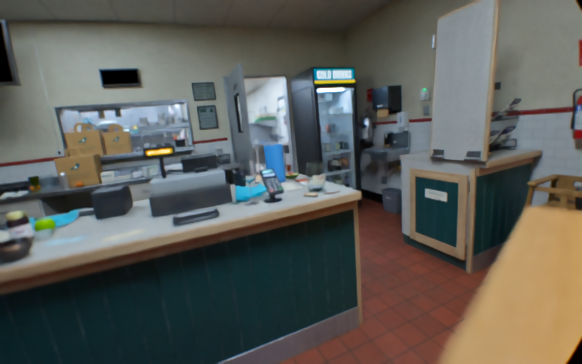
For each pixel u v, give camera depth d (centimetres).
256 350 134.5
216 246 119.4
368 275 213.8
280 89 681.8
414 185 233.6
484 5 168.2
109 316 106.0
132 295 108.3
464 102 185.8
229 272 123.4
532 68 202.2
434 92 207.3
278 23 353.5
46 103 282.6
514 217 212.9
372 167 399.8
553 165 199.8
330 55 406.9
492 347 30.7
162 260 111.1
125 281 106.5
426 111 296.8
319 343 150.0
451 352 30.8
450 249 209.4
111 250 96.7
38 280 94.0
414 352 138.5
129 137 319.9
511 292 39.6
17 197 235.0
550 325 32.5
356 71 397.5
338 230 144.5
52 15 265.1
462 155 190.1
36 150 284.6
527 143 213.5
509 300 38.0
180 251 112.5
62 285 98.1
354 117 353.0
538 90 201.0
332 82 332.4
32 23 268.7
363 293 192.0
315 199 132.2
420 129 308.9
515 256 49.0
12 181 279.9
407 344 144.0
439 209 213.9
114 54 300.6
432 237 224.6
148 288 110.4
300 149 387.1
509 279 42.7
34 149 283.8
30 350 96.5
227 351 128.5
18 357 95.0
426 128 301.0
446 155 201.9
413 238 244.1
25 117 277.2
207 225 110.0
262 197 146.9
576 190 164.5
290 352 143.0
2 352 92.5
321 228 140.0
